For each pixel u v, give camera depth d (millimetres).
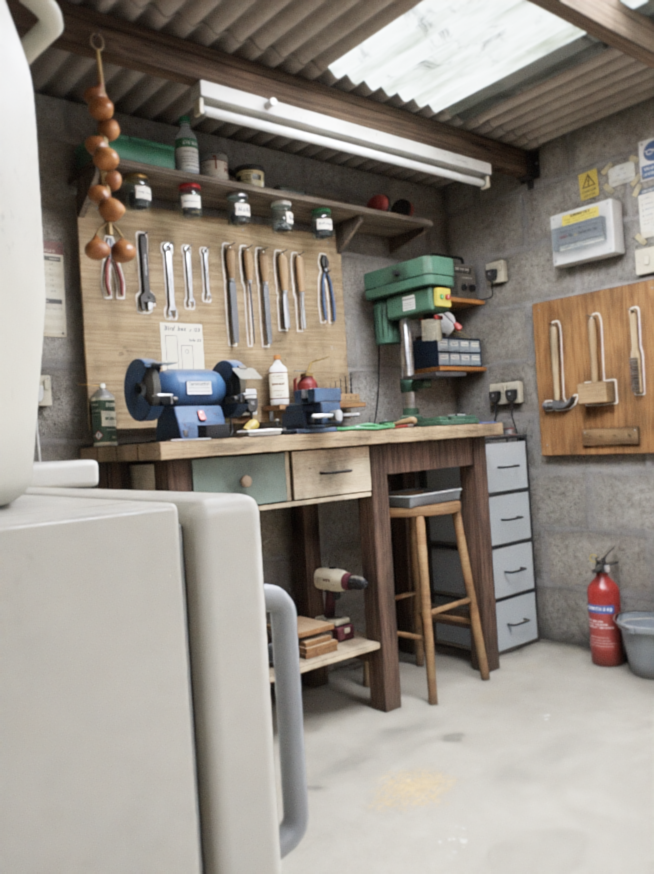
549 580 3035
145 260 2342
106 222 1808
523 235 3058
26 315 394
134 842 357
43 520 338
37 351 419
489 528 2726
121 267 2308
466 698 2448
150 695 366
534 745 2058
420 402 3211
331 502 2872
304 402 2158
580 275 2872
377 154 2460
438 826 1670
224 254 2548
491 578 2721
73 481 1607
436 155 2622
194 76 2019
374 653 2392
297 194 2545
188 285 2454
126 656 359
